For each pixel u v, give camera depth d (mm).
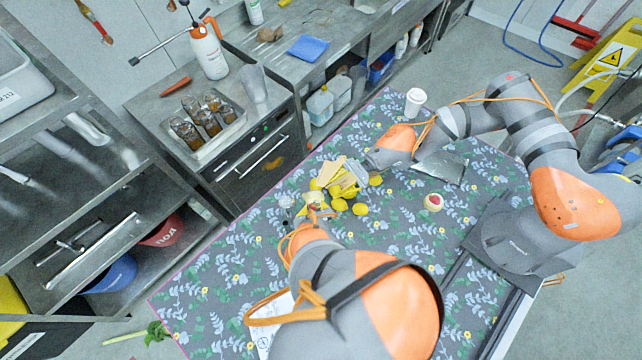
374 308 274
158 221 1347
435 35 2559
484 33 2852
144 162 1094
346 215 1130
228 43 1474
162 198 1393
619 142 1921
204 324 950
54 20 989
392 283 292
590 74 2274
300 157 1767
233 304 978
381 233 1092
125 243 1286
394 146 991
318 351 264
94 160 1100
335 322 260
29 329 1268
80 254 1221
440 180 1194
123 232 1311
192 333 938
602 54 2168
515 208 1095
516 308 931
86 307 1631
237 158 1292
